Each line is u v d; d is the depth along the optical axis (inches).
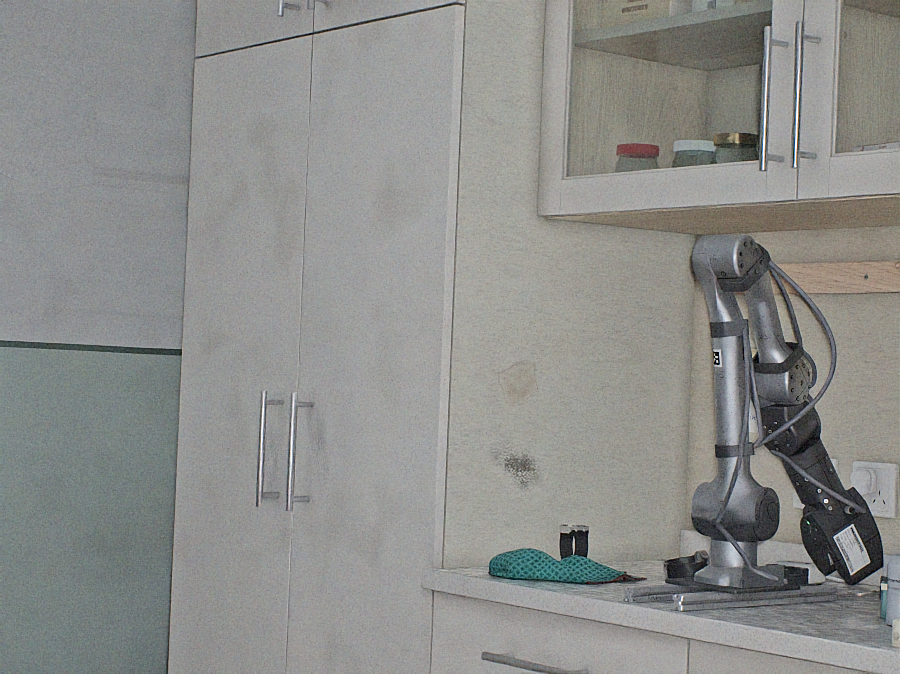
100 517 157.09
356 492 120.88
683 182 108.89
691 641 96.98
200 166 138.22
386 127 120.12
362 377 120.94
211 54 138.06
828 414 118.18
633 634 100.35
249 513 130.81
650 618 98.01
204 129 138.01
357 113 122.73
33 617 153.39
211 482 134.98
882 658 86.11
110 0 157.27
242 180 133.53
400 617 116.60
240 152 133.92
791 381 104.82
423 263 116.40
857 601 105.42
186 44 161.83
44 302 153.77
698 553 113.78
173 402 161.32
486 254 116.57
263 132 131.63
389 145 119.77
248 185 132.87
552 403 120.06
